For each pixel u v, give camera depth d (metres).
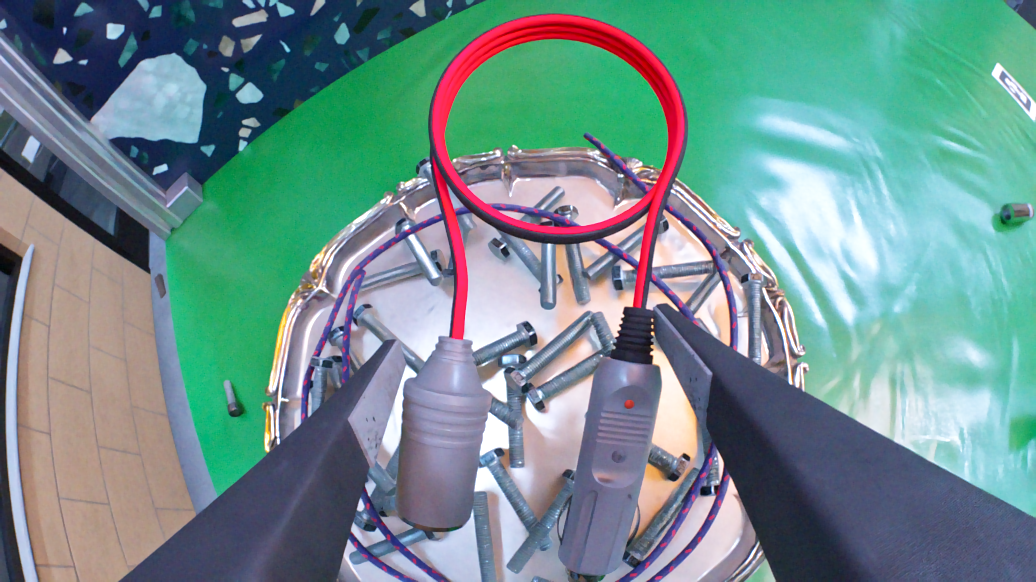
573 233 0.118
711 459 0.172
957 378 0.165
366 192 0.278
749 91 0.268
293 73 0.307
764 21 0.303
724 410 0.075
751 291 0.194
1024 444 0.127
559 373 0.213
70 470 0.636
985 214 0.197
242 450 0.221
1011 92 0.240
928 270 0.195
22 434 0.505
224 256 0.282
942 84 0.255
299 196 0.289
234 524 0.052
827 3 0.315
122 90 0.199
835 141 0.242
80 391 0.831
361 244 0.256
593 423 0.112
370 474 0.179
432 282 0.217
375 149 0.293
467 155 0.256
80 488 0.642
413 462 0.107
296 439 0.076
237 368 0.243
